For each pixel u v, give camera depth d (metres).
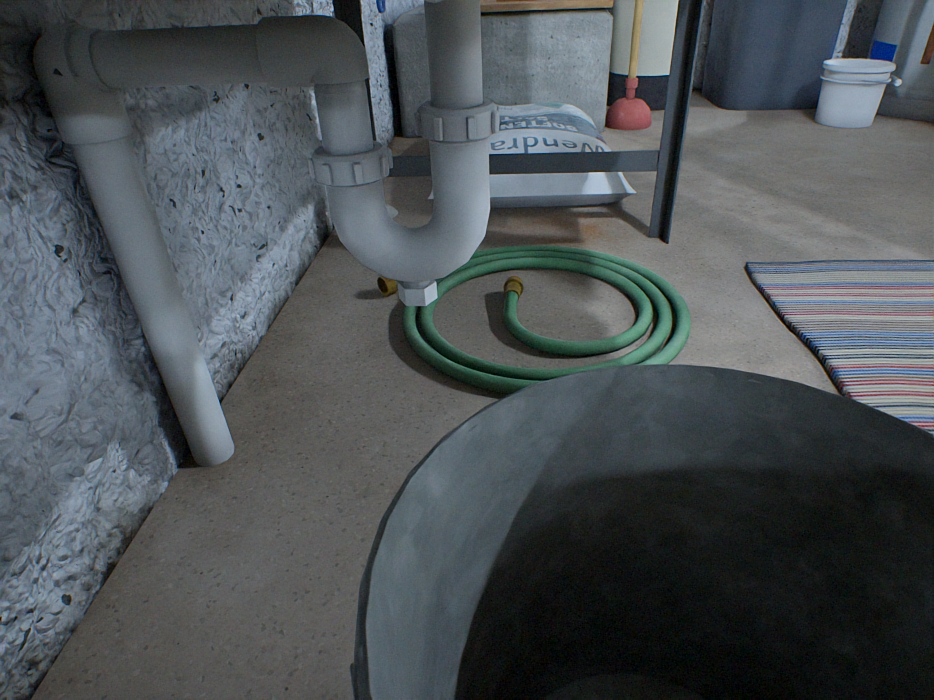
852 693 0.322
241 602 0.495
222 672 0.445
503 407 0.300
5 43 0.411
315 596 0.497
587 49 1.630
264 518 0.570
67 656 0.460
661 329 0.792
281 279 0.921
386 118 1.671
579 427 0.330
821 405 0.298
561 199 1.207
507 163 1.037
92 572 0.497
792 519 0.329
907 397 0.668
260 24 0.406
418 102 1.728
